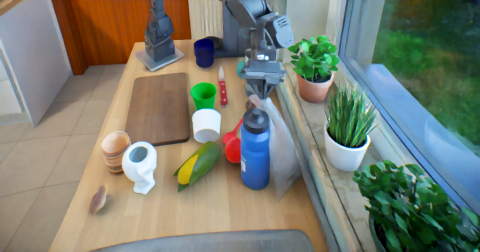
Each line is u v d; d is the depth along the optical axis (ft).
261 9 2.509
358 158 2.094
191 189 2.561
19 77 6.610
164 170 2.727
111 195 2.559
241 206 2.426
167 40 4.196
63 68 8.488
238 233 2.259
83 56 8.876
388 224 1.552
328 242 2.179
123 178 2.681
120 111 3.403
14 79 6.521
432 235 1.432
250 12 2.427
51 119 7.312
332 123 2.109
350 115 1.980
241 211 2.394
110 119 3.303
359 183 1.651
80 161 6.239
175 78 3.797
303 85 2.720
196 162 2.574
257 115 2.300
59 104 7.756
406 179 1.564
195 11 8.104
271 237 2.239
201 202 2.464
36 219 5.437
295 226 2.305
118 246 2.252
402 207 1.515
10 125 7.257
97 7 8.343
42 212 5.504
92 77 8.686
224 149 2.895
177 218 2.373
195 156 2.622
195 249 2.200
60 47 8.376
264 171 2.455
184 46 4.552
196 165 2.561
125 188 2.601
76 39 8.495
